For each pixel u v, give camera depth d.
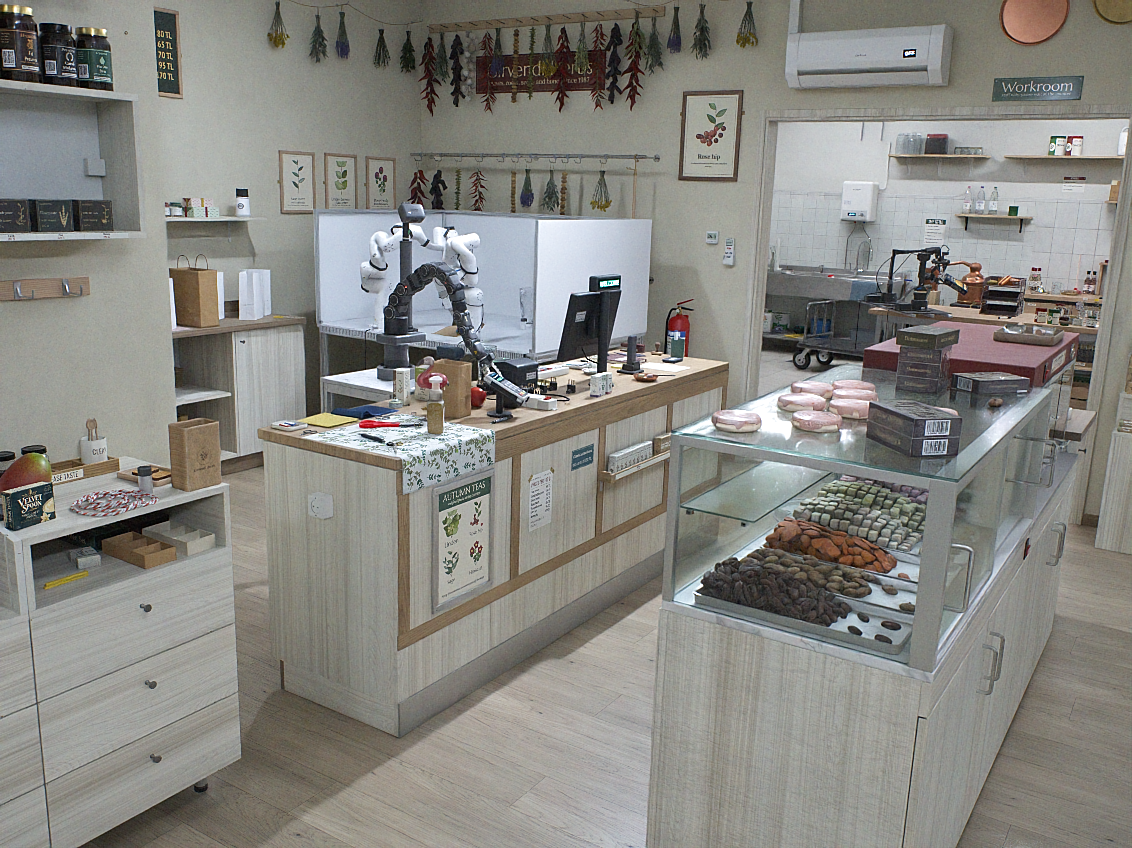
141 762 2.586
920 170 10.869
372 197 7.337
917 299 7.974
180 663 2.643
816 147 11.438
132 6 2.745
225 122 6.201
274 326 6.063
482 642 3.531
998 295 8.340
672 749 2.331
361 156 7.197
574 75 6.859
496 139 7.306
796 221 11.709
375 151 7.305
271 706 3.376
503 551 3.556
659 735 2.344
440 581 3.268
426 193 7.747
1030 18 5.315
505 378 4.033
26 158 2.559
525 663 3.743
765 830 2.231
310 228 6.899
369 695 3.250
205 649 2.706
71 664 2.378
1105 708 3.548
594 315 4.171
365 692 3.258
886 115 5.787
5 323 2.585
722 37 6.251
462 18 7.286
